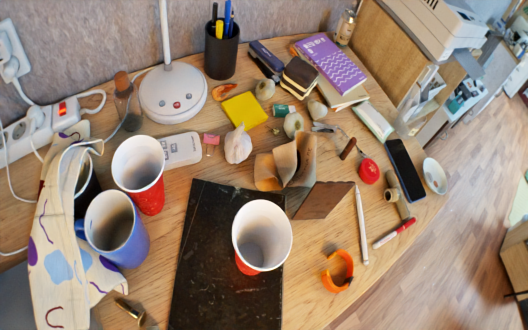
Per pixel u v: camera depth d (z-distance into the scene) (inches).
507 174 76.94
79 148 12.54
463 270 51.25
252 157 19.19
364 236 17.53
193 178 17.25
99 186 14.28
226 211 16.68
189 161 17.59
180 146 17.59
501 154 82.24
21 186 14.01
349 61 25.85
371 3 27.67
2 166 13.92
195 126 19.47
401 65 26.88
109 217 13.41
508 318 46.43
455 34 19.90
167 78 20.31
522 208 70.10
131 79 20.49
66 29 14.86
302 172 18.35
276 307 14.46
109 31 17.42
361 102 24.32
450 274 50.06
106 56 18.87
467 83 61.64
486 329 44.27
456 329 43.62
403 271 48.42
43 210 11.27
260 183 17.78
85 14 15.09
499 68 61.76
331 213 18.34
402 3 24.25
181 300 13.59
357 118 23.66
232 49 20.05
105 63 19.29
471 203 62.74
